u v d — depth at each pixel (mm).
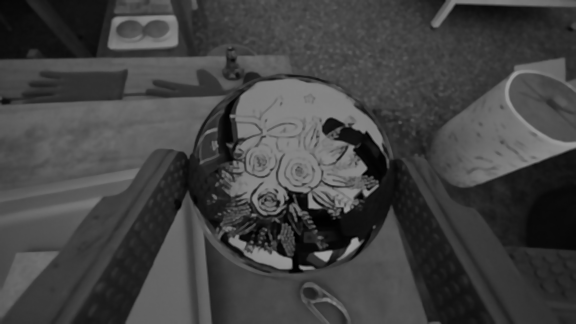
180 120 252
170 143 240
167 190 81
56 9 1329
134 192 71
